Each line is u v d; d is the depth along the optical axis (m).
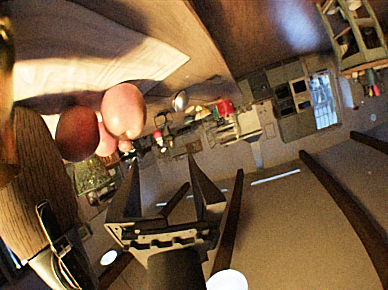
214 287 1.055
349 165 2.385
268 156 4.707
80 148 0.156
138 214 0.154
